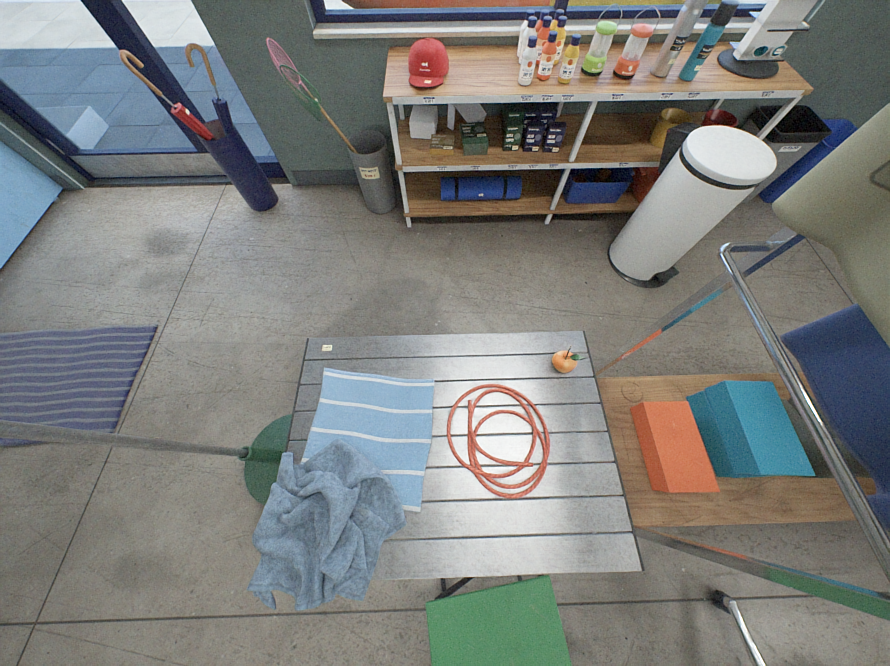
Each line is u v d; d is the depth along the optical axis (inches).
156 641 42.60
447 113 63.99
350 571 23.65
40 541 47.79
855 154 12.27
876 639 42.58
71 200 81.50
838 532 48.16
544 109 61.08
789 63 61.69
